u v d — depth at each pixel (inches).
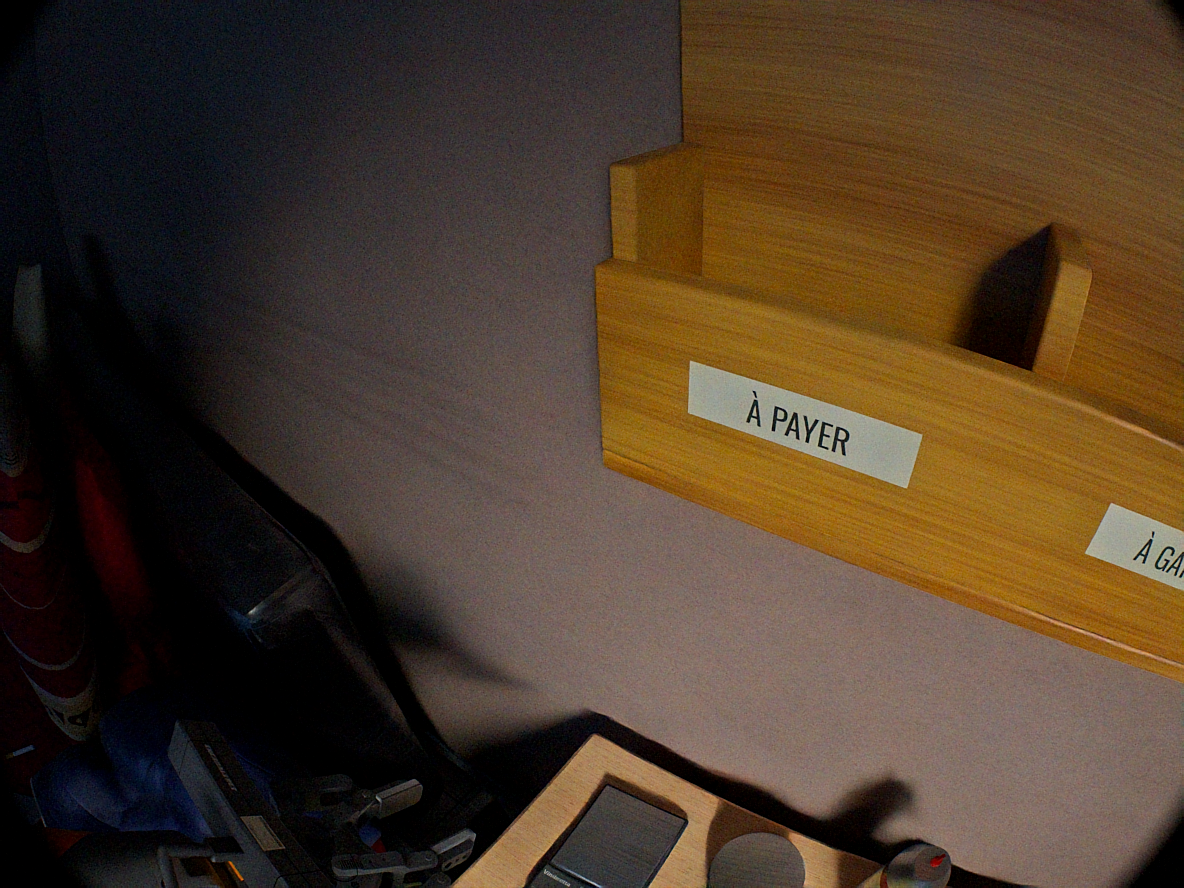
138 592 27.41
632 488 15.56
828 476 8.42
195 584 25.49
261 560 25.06
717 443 9.33
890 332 7.13
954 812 14.38
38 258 62.43
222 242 23.94
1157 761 9.09
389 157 14.86
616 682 21.22
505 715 30.35
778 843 15.52
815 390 7.92
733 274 10.76
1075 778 11.02
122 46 23.67
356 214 16.85
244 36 16.12
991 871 14.67
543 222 13.07
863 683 14.12
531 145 12.21
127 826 16.92
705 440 9.44
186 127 21.73
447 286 15.96
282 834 8.45
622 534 16.70
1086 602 6.58
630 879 15.65
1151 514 5.51
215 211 23.10
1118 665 9.26
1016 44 6.00
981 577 7.56
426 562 25.58
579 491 16.87
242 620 23.11
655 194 9.01
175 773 19.04
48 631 21.31
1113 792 10.30
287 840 8.37
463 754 41.66
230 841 7.76
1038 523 6.67
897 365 7.04
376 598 32.86
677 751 21.53
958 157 7.46
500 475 18.75
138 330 45.22
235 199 21.35
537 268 13.83
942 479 7.34
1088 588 6.49
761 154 9.32
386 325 18.58
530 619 22.47
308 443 27.59
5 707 24.48
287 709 27.16
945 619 11.75
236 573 24.36
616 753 20.35
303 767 25.12
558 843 17.40
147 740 19.83
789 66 8.25
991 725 12.15
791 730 16.82
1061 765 11.19
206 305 28.89
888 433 7.52
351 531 29.68
